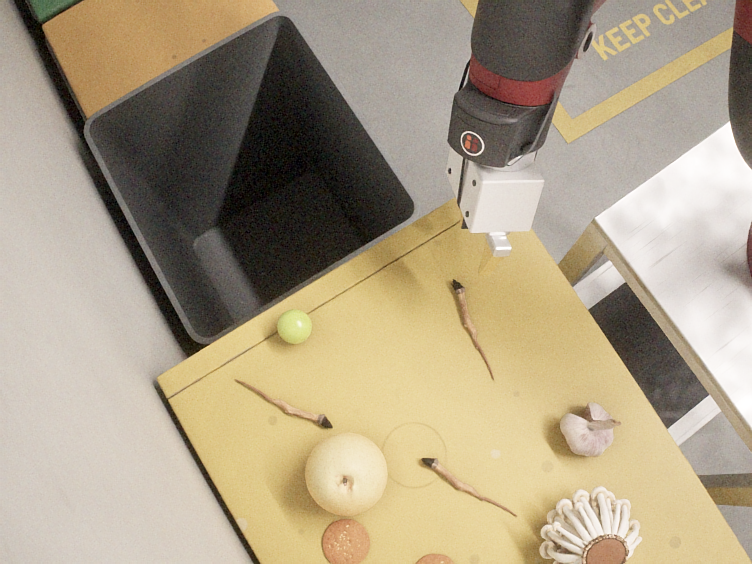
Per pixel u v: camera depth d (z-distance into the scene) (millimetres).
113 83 1356
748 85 547
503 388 851
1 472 380
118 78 1358
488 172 707
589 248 955
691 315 864
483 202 712
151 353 954
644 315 1565
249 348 862
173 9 1394
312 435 838
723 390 844
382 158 1251
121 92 1351
